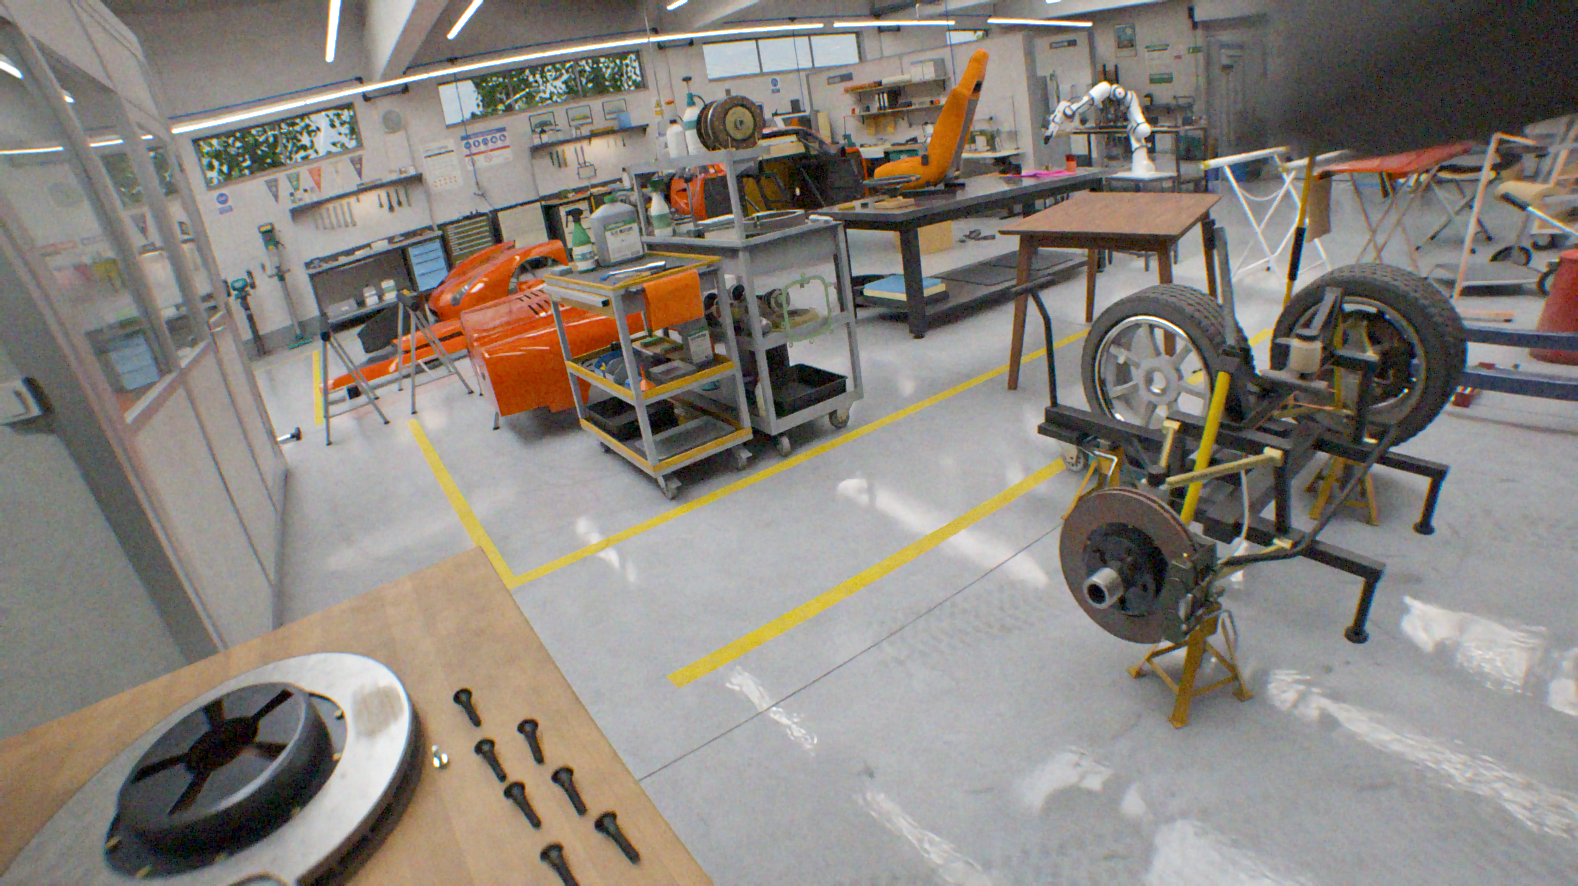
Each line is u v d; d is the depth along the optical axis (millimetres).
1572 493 1934
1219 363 1466
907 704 1771
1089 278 4127
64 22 2241
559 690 628
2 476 1372
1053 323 4356
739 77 11914
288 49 8155
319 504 3574
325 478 3925
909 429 3266
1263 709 1489
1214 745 1439
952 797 1485
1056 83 11950
